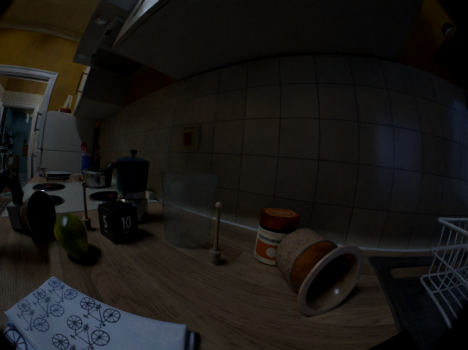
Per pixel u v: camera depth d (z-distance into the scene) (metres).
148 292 0.146
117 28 0.363
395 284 0.107
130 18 0.269
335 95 0.295
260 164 0.399
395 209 0.217
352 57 0.254
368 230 0.253
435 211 0.136
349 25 0.169
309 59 0.319
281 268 0.183
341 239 0.288
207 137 0.486
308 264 0.140
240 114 0.428
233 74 0.440
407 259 0.149
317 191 0.326
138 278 0.167
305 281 0.116
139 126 0.717
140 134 0.706
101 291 0.117
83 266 0.144
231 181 0.442
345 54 0.269
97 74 0.650
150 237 0.297
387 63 0.197
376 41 0.167
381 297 0.100
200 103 0.505
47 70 0.831
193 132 0.501
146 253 0.235
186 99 0.541
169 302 0.139
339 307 0.117
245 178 0.420
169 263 0.221
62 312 0.050
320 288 0.148
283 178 0.369
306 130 0.339
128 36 0.281
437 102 0.114
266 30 0.274
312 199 0.331
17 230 0.107
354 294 0.131
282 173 0.370
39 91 1.493
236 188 0.434
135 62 0.649
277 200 0.375
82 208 0.346
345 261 0.137
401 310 0.055
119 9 0.270
